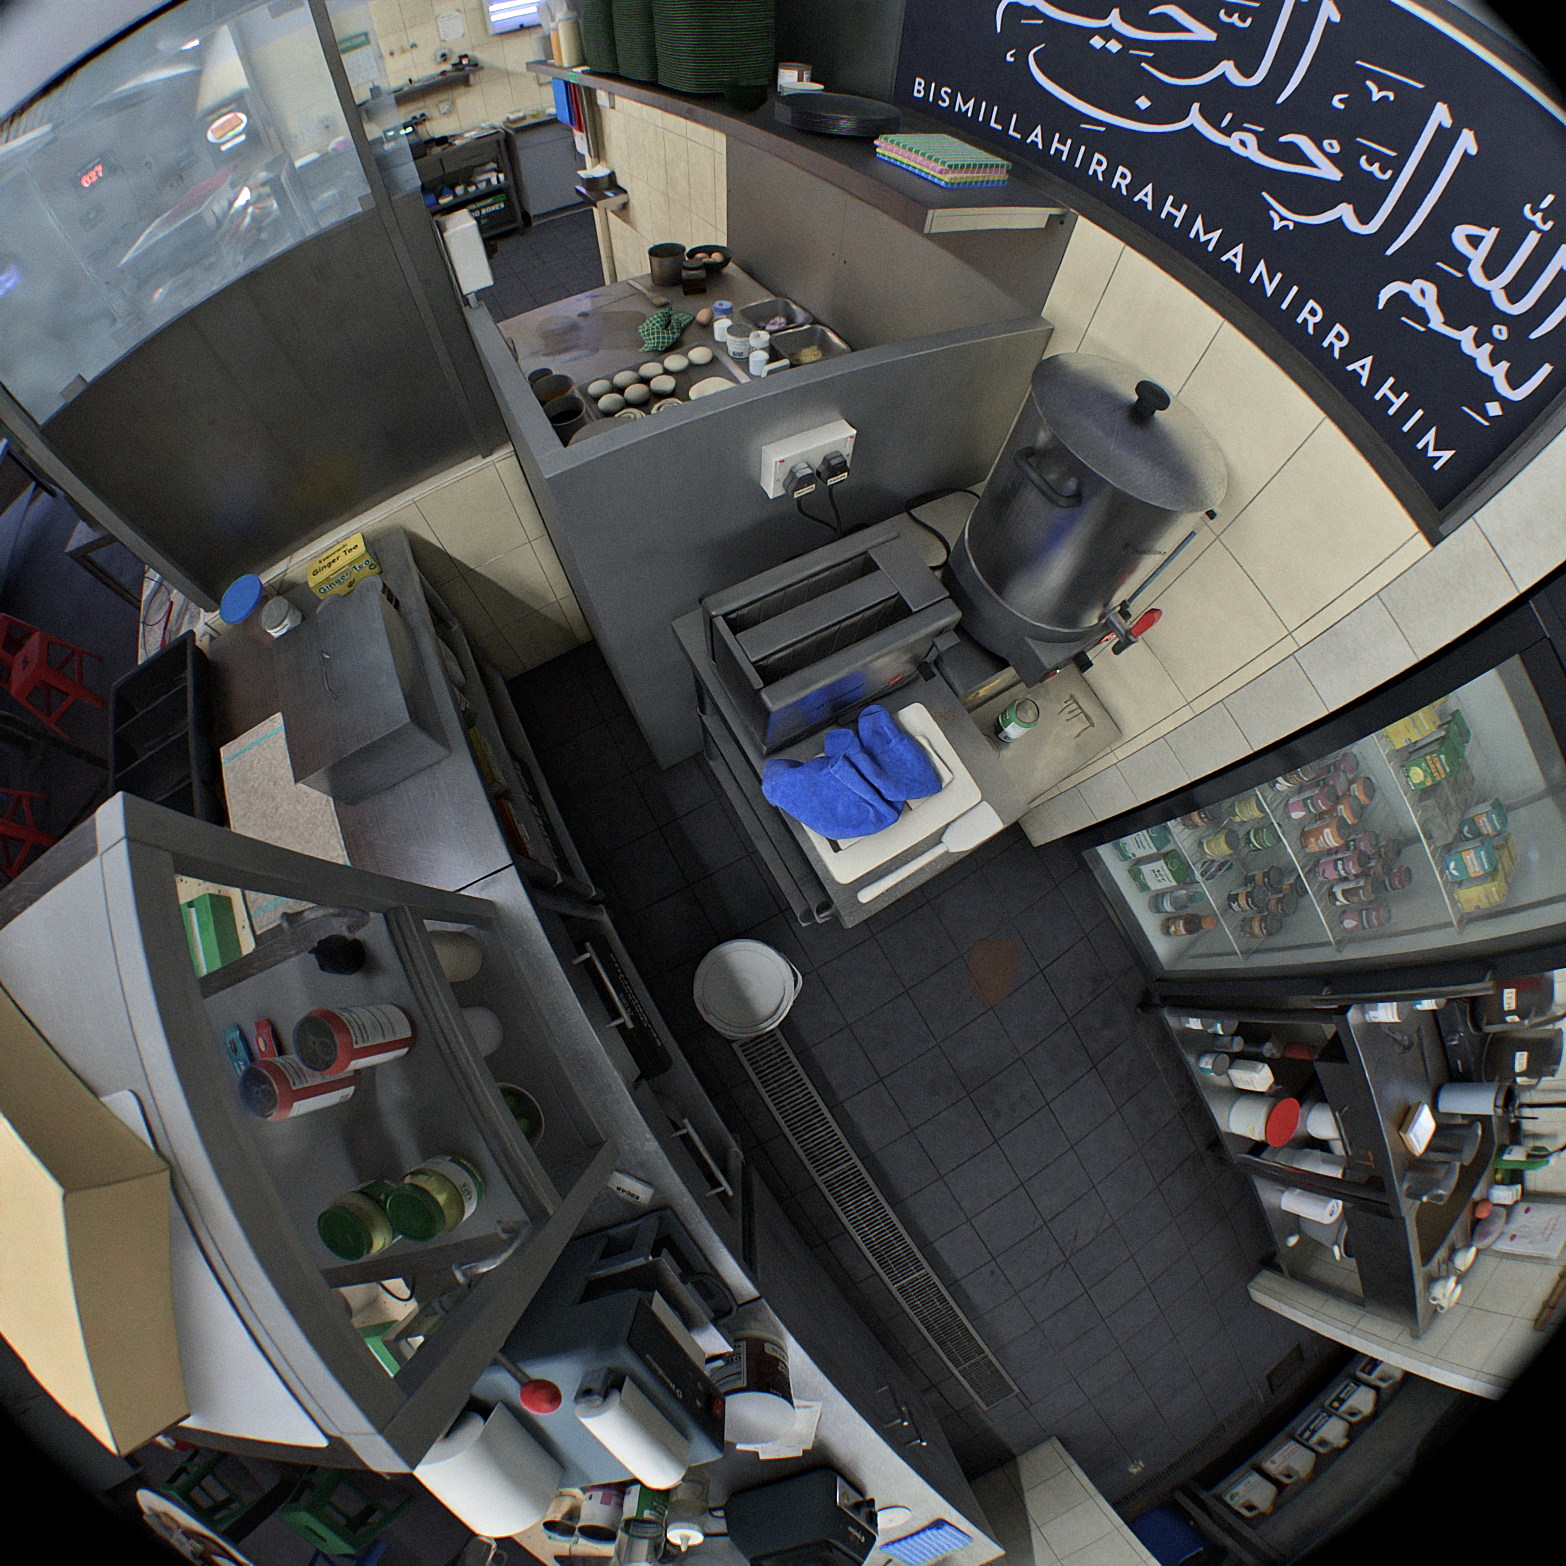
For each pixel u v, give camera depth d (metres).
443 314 0.887
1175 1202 1.287
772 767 0.933
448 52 2.068
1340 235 0.340
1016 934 1.698
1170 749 1.089
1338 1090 0.777
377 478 1.115
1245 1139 1.228
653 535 0.902
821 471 0.885
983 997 1.627
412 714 0.880
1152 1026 1.555
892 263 1.115
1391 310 0.338
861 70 0.796
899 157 0.672
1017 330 0.843
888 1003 1.629
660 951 1.690
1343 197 0.302
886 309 1.230
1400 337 0.347
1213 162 0.425
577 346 1.471
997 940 1.693
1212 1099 1.303
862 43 0.735
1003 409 1.035
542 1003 0.853
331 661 0.887
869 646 0.824
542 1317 0.452
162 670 1.031
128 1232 0.125
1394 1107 0.641
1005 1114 1.480
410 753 0.929
